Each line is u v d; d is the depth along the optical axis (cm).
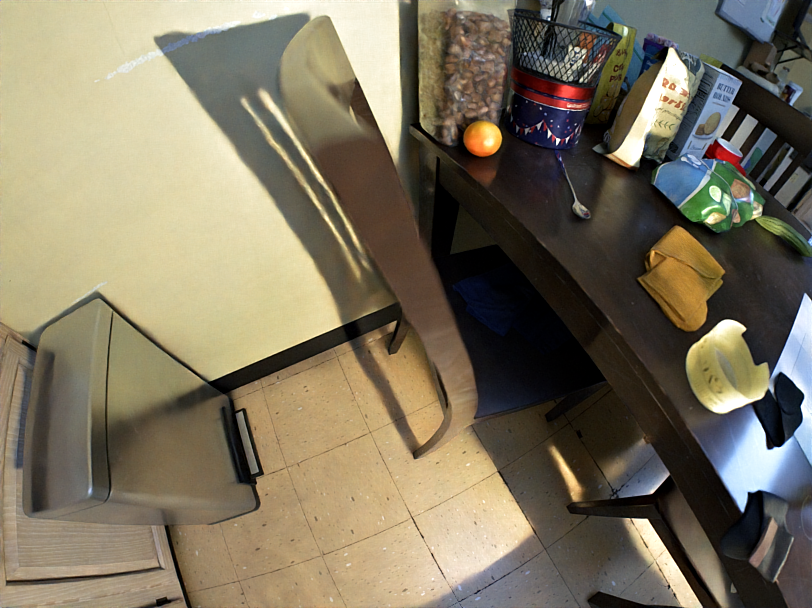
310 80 13.6
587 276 35.8
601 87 53.0
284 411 101.5
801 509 15.6
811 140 39.3
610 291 34.4
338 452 93.9
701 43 69.5
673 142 53.2
